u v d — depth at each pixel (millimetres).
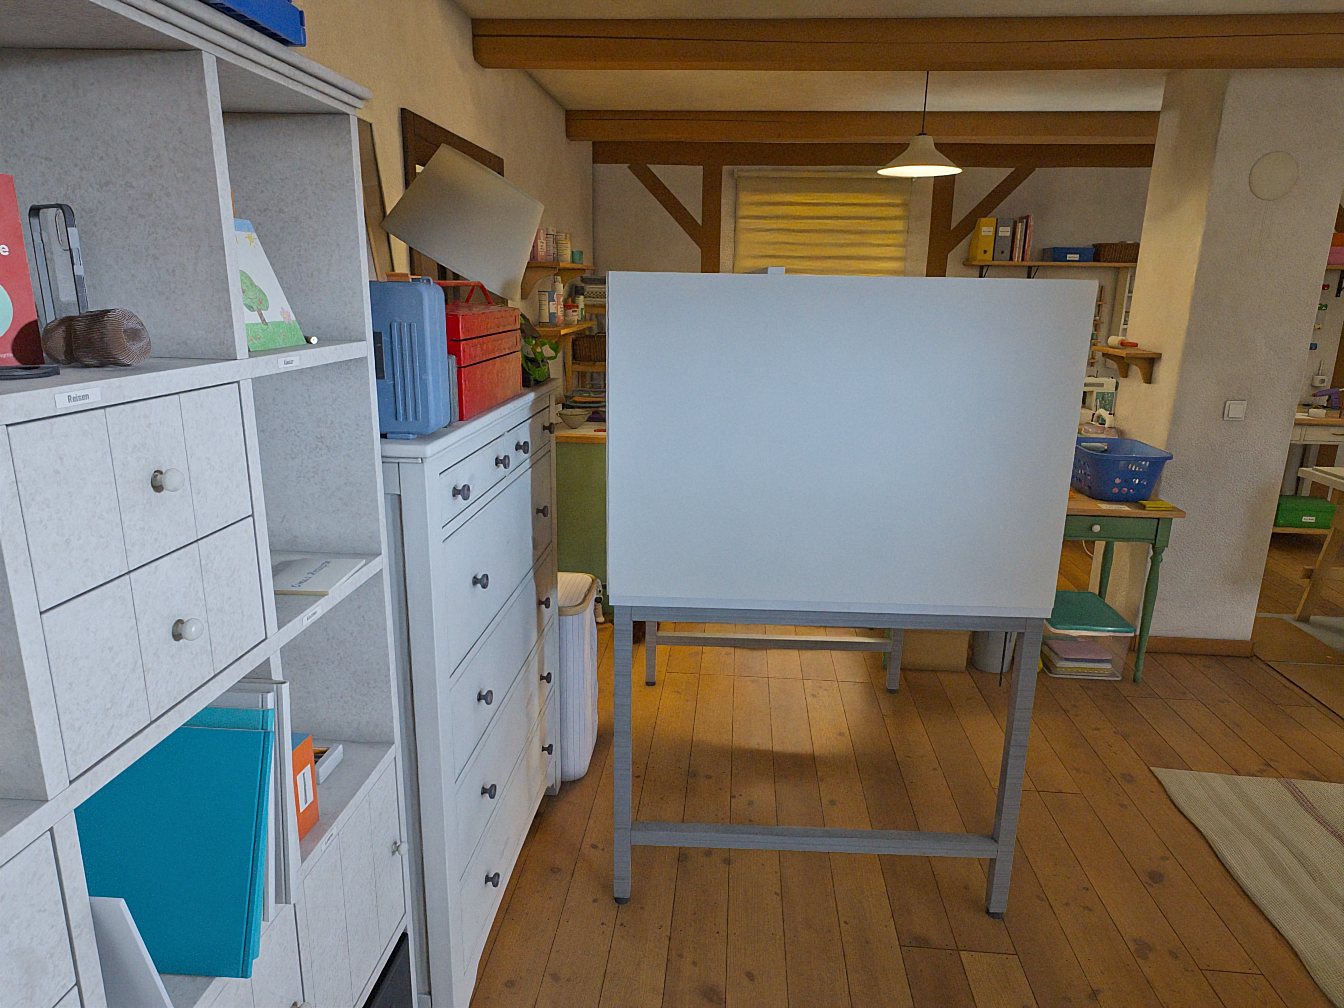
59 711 771
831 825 2589
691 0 2897
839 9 2964
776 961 2069
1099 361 5752
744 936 2146
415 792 1633
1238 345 3540
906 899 2286
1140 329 3933
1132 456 3379
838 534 1962
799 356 1864
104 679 823
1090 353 5743
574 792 2730
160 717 907
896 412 1888
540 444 2316
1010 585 1980
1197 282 3492
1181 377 3588
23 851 739
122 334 868
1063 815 2665
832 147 5547
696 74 3920
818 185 5600
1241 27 2974
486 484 1830
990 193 5544
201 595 966
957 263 5666
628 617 2045
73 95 956
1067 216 5545
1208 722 3260
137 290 1005
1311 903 2301
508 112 3672
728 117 4740
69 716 782
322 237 1326
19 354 901
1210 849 2521
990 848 2172
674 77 3985
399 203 2148
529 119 4025
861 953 2099
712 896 2281
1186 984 2032
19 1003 742
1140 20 2992
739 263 5753
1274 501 3685
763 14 3033
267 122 1290
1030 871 2406
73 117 962
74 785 789
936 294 1823
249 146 1301
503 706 2033
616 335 1865
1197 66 3114
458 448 1636
